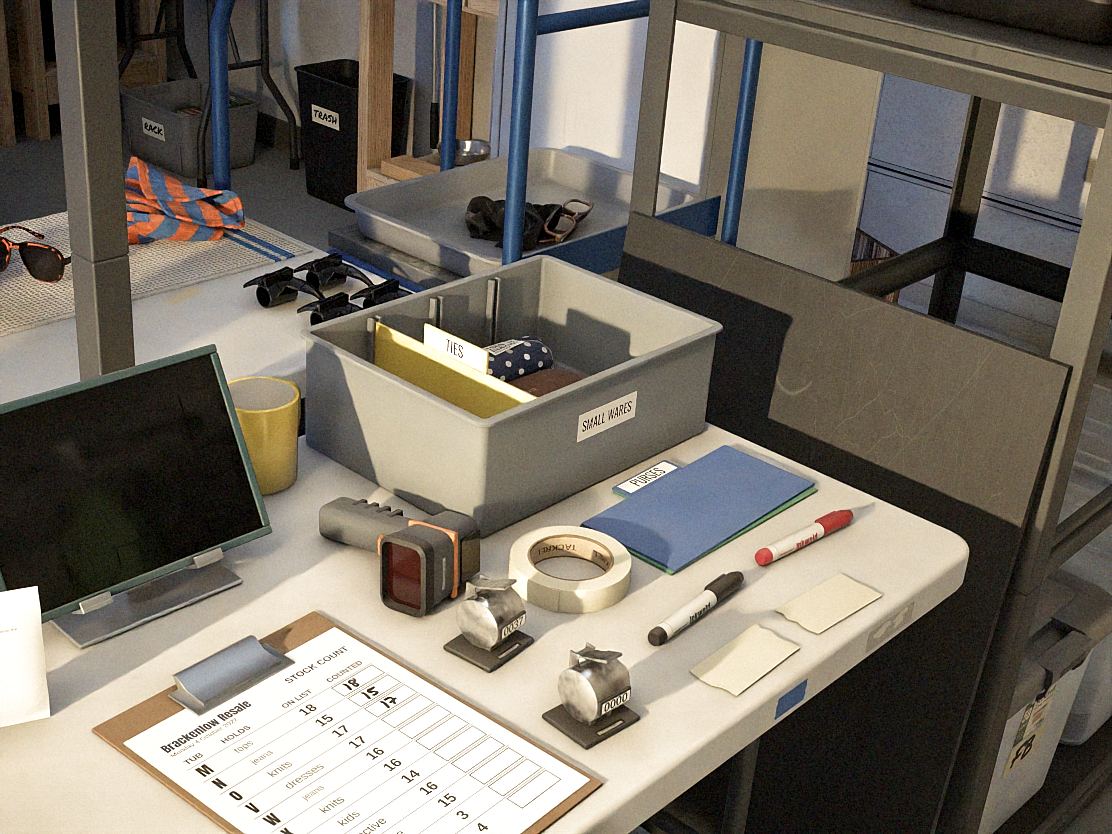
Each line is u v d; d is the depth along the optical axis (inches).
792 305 68.99
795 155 99.00
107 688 47.37
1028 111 122.45
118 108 53.67
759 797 75.32
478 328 68.12
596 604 53.03
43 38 191.24
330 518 55.32
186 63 193.22
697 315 64.77
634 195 74.39
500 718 47.45
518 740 46.28
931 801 68.69
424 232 79.51
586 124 97.10
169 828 42.05
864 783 70.97
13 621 43.81
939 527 60.25
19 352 68.49
